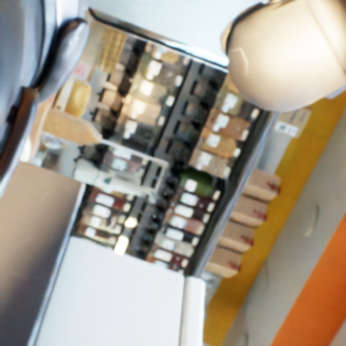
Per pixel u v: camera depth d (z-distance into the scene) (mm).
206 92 5248
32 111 121
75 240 538
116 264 532
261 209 5773
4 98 115
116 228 5872
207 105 5274
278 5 165
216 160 5475
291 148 6008
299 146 5996
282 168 6093
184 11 426
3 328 403
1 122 116
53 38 200
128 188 5362
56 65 204
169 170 6092
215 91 5273
